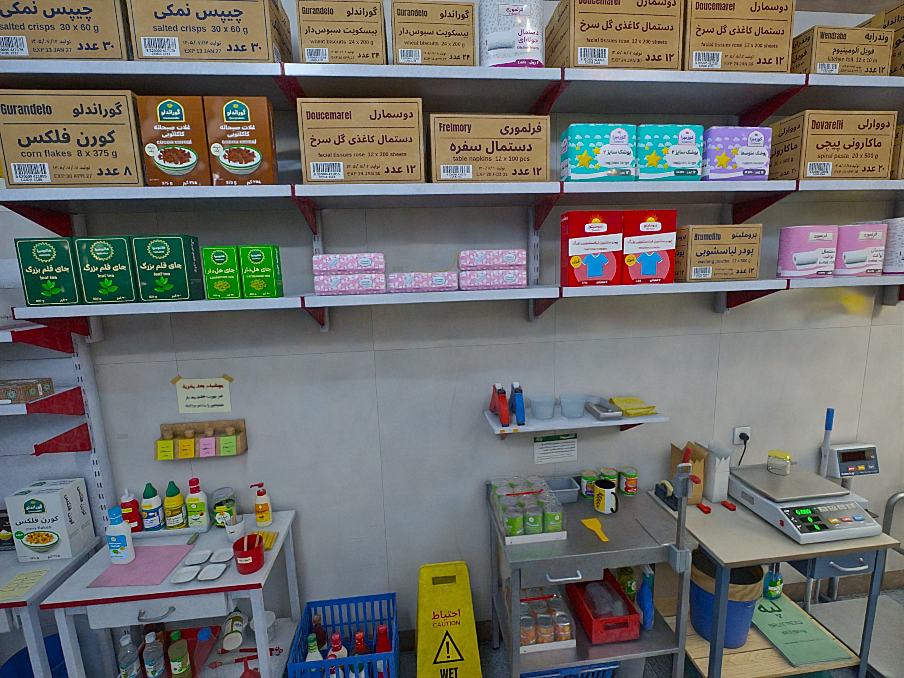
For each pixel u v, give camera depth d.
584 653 1.674
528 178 1.436
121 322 1.687
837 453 2.050
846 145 1.544
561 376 1.928
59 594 1.396
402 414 1.874
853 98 1.611
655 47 1.414
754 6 1.431
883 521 2.197
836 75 1.479
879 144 1.557
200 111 1.296
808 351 2.047
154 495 1.706
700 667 1.746
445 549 2.002
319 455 1.863
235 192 1.328
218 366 1.755
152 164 1.305
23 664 1.651
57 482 1.658
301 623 1.709
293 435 1.836
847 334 2.056
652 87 1.464
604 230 1.493
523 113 1.729
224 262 1.372
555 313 1.878
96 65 1.233
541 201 1.602
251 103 1.309
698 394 2.018
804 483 1.820
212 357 1.747
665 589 2.176
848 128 1.535
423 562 2.000
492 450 1.948
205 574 1.471
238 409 1.792
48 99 1.252
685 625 1.667
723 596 1.597
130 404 1.741
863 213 1.964
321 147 1.353
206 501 1.743
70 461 1.694
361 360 1.816
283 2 1.572
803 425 2.111
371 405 1.852
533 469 1.986
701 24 1.425
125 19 1.255
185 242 1.355
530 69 1.366
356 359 1.813
